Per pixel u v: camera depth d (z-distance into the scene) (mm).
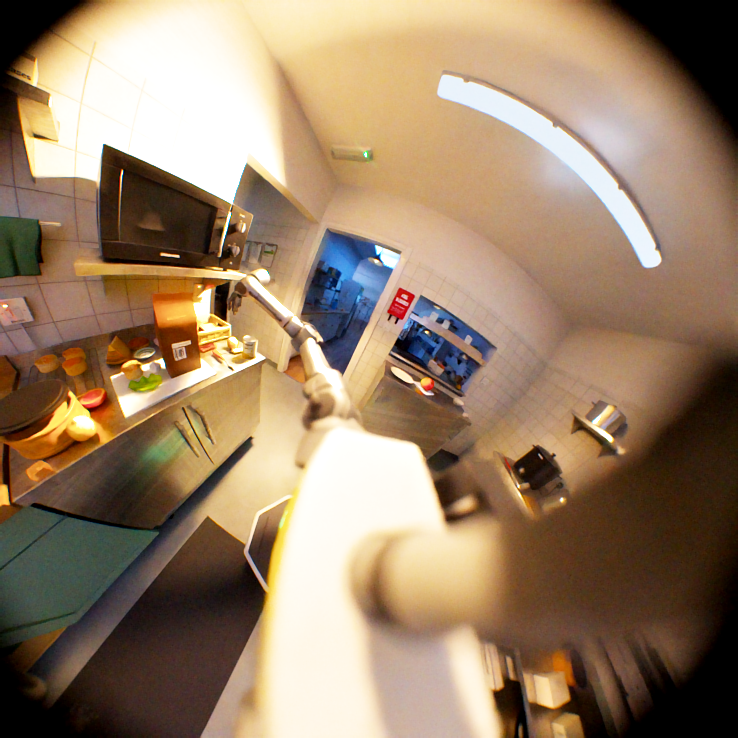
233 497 691
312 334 517
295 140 365
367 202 976
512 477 667
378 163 574
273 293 1639
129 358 274
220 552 393
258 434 1198
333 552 68
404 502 120
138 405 220
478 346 2596
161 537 272
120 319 266
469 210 651
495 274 940
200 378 428
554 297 730
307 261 1375
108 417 144
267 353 2047
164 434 301
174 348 326
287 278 1518
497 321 1108
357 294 4091
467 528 96
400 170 581
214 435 577
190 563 267
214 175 268
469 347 1300
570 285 491
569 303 614
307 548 65
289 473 1041
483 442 1571
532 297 868
